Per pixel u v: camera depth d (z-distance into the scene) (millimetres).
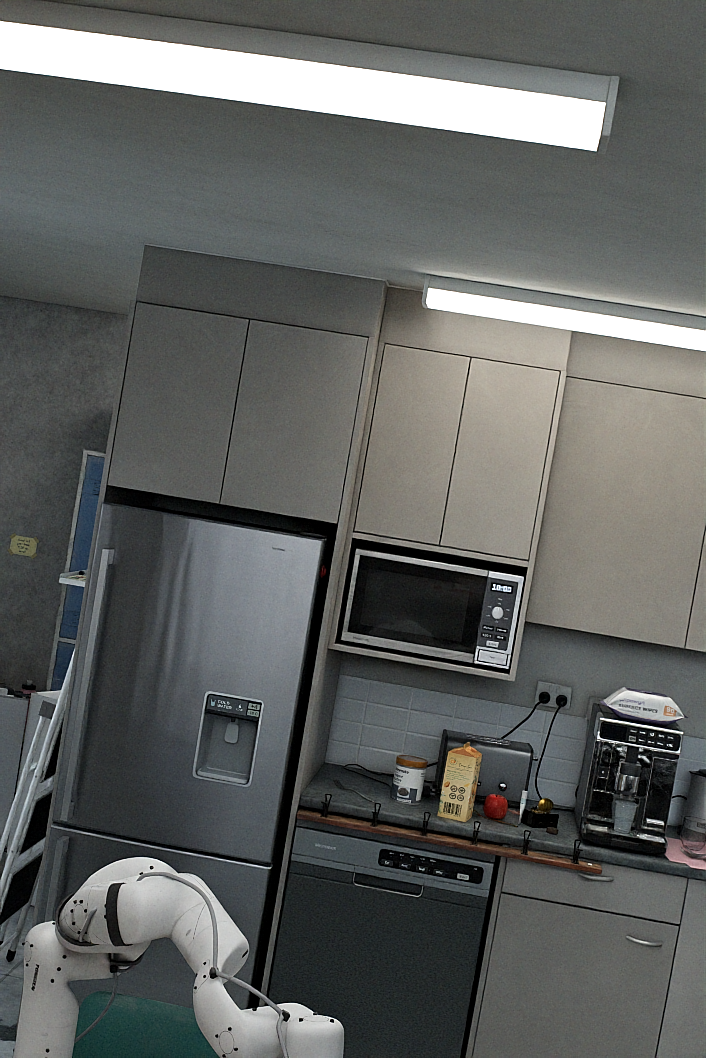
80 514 6812
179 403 4554
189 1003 4532
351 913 4507
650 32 1855
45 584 7300
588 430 4682
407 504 4604
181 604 4506
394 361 4600
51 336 7273
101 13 2139
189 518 4499
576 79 2071
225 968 2059
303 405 4515
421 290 4598
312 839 4511
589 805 4642
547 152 2572
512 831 4546
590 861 4497
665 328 4185
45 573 7299
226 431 4541
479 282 4237
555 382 4550
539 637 5084
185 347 4549
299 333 4512
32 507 7299
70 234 4645
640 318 4192
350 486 4508
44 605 7303
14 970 5212
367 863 4495
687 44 1877
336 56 2105
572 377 4715
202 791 4512
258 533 4479
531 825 4647
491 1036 4539
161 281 4566
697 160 2452
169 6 2081
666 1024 4483
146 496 5109
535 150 2572
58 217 4318
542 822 4659
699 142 2337
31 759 4835
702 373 4656
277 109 2584
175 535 4505
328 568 4724
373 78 2100
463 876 4462
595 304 4204
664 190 2709
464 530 4588
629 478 4672
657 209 2880
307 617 4477
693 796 4878
